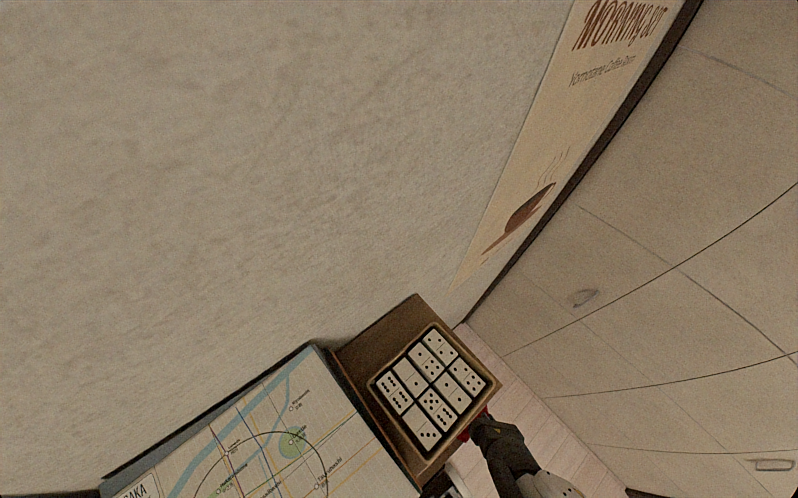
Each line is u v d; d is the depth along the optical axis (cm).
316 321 24.5
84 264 8.1
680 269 55.7
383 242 22.3
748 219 40.7
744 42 29.3
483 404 30.2
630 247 63.9
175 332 13.4
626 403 90.7
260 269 14.7
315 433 20.9
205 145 8.5
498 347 156.6
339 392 23.0
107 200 7.5
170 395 17.0
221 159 9.2
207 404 21.5
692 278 54.2
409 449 27.5
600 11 18.6
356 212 16.9
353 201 16.0
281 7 7.2
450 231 31.8
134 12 5.2
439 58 12.5
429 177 19.9
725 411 58.0
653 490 98.0
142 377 13.9
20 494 11.5
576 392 114.1
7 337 7.2
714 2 29.7
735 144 37.4
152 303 11.2
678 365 66.3
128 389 13.7
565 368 112.4
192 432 20.6
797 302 36.7
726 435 59.6
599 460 125.4
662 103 44.1
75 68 5.1
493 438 44.4
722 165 40.6
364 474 19.1
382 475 19.0
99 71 5.5
